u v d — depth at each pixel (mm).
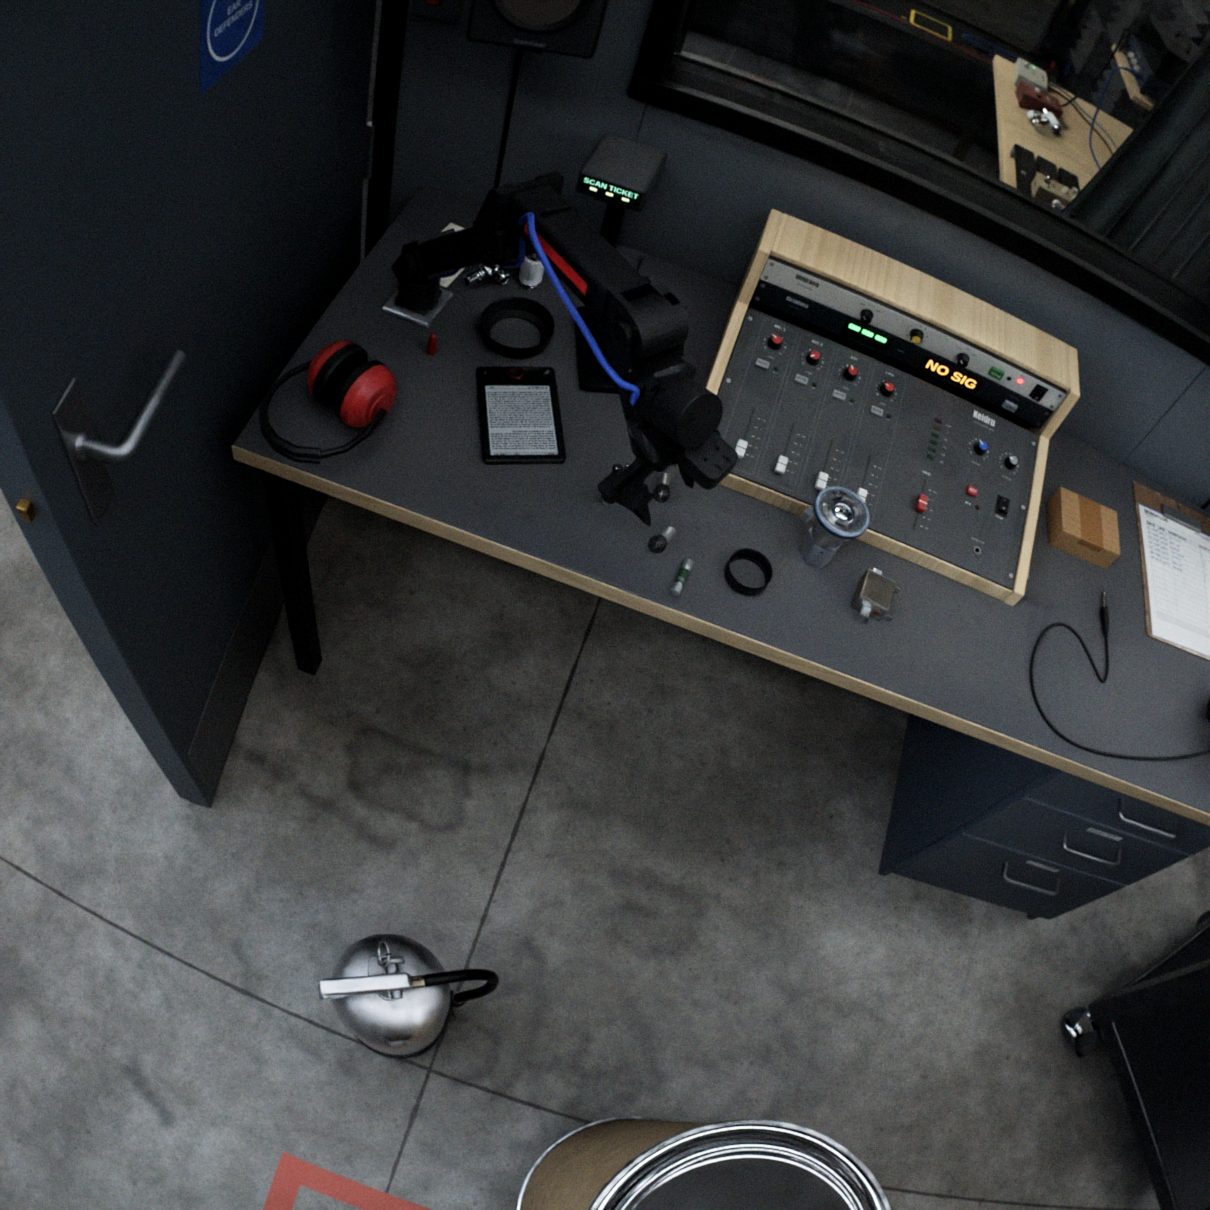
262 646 1865
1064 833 1517
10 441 761
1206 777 1321
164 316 998
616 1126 1455
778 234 1365
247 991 1593
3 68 507
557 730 1971
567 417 1373
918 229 1383
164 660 1318
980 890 1840
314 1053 1568
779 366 1401
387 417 1313
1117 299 1334
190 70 810
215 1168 1410
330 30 1131
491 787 1887
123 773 1725
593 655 2065
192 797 1692
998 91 2239
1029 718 1299
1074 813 1463
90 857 1629
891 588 1314
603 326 997
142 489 1089
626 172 1296
